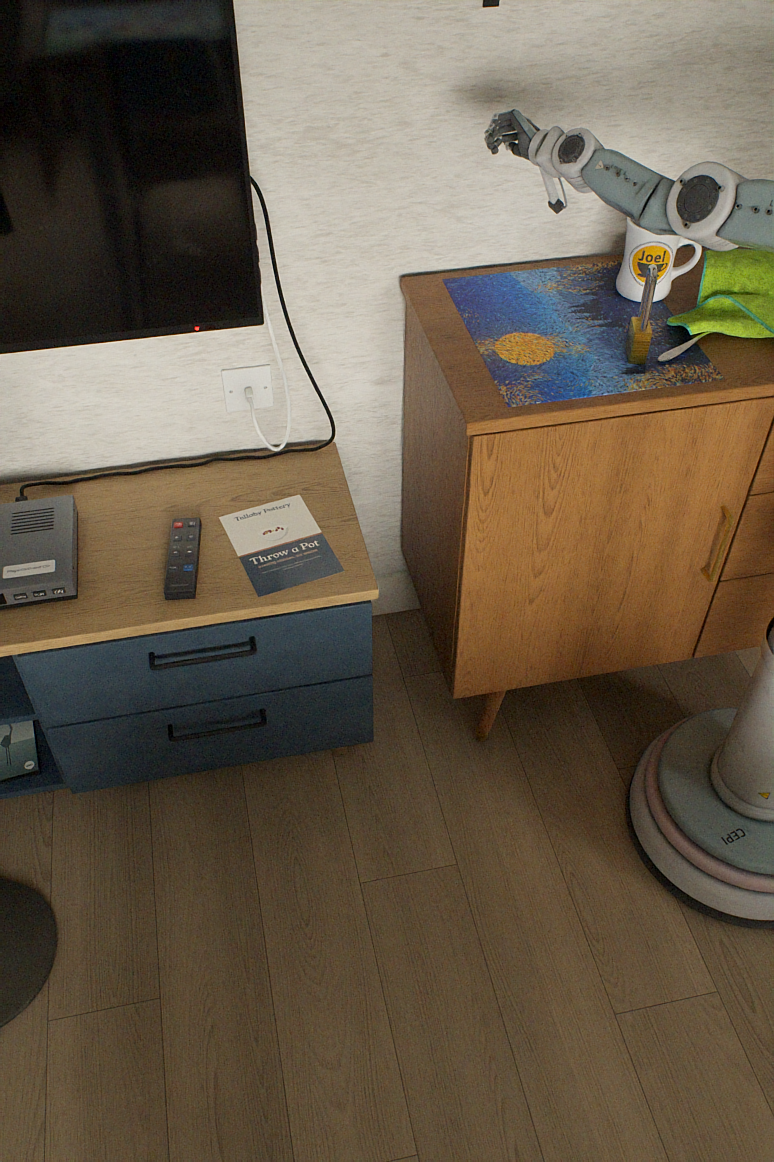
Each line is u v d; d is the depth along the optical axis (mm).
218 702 1693
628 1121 1495
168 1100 1516
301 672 1683
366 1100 1516
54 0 1193
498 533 1523
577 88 1505
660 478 1512
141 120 1308
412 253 1639
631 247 1538
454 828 1845
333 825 1850
